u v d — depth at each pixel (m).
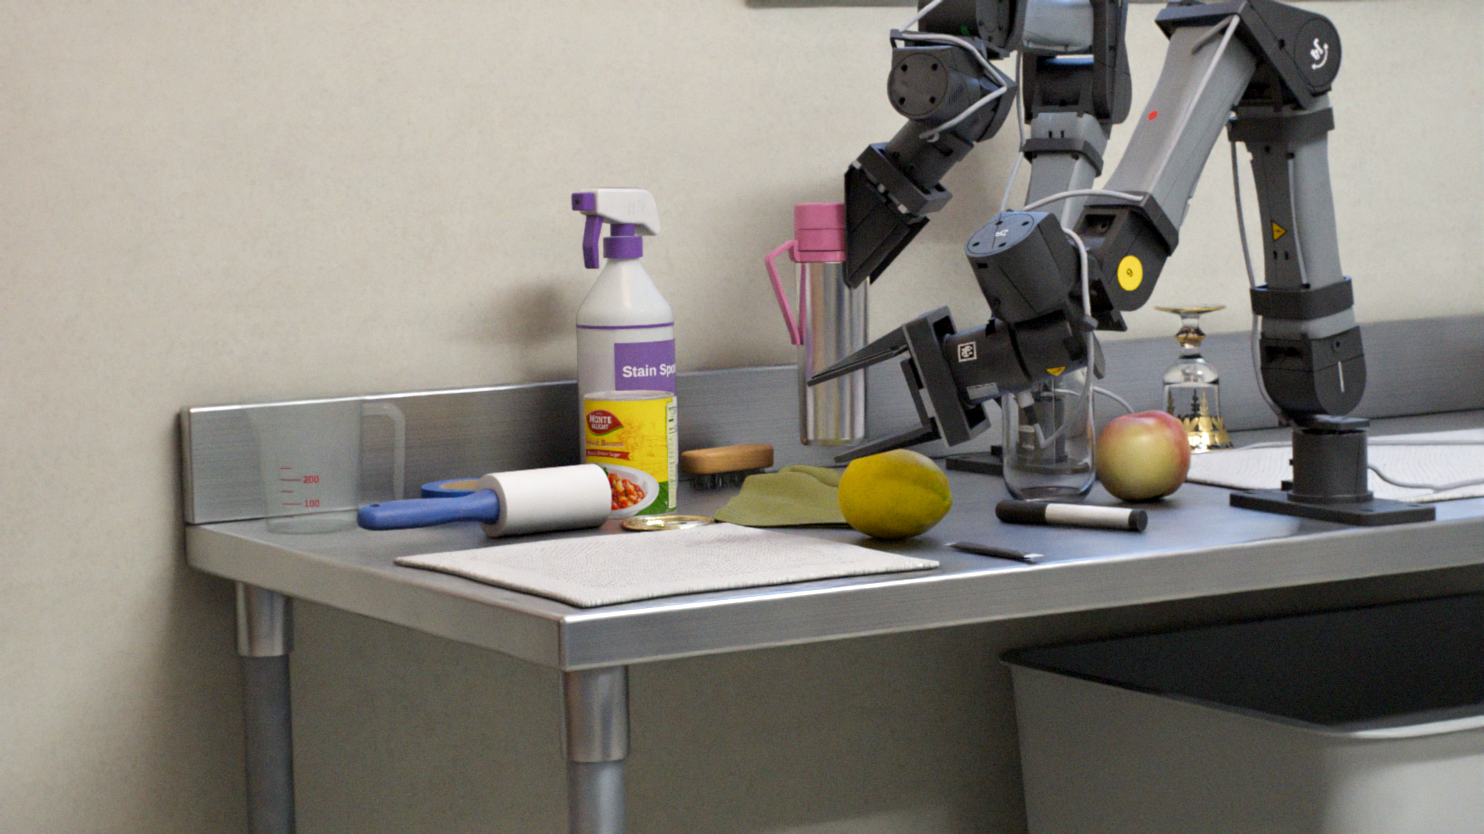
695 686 3.299
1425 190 3.714
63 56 2.946
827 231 3.108
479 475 3.141
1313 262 2.837
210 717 3.053
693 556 2.691
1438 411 3.709
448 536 2.887
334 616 3.106
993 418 3.420
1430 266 3.724
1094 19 3.267
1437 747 2.933
